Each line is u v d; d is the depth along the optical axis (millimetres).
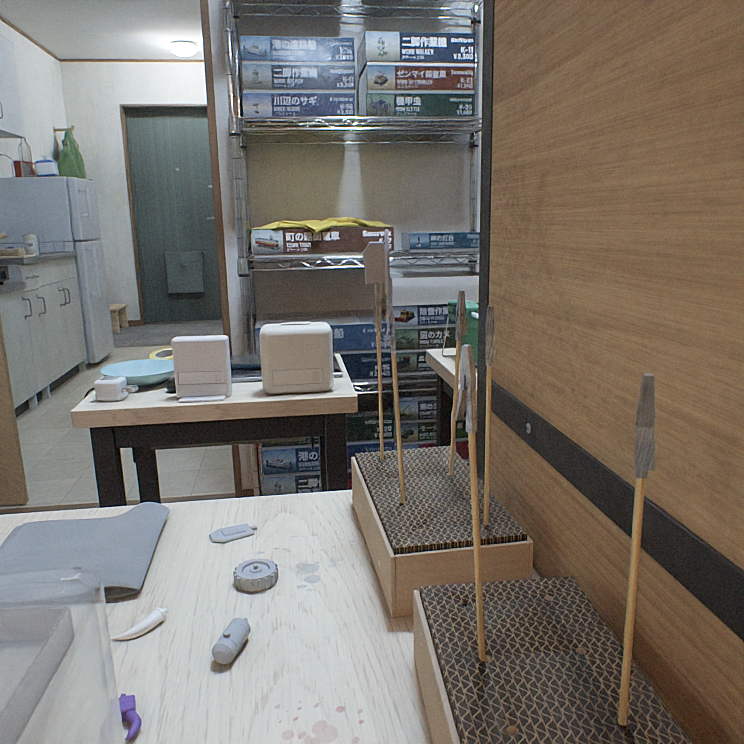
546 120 397
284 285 2079
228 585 428
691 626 274
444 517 420
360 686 332
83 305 4287
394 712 314
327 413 888
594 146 338
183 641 371
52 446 2858
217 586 427
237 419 898
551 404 413
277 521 518
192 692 330
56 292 3803
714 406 252
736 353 238
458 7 1960
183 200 6126
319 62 1702
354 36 1939
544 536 435
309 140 1989
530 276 437
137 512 504
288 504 549
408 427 1964
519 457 476
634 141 300
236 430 901
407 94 1742
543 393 425
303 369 887
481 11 1971
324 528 505
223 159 1968
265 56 1677
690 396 268
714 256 248
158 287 6276
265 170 1991
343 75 1712
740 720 245
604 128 327
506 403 490
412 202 2074
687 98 259
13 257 3328
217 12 1874
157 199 6093
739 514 241
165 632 379
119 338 5553
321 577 436
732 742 250
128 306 6165
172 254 6143
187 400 867
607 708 253
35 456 2737
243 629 364
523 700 259
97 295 4318
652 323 293
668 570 284
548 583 342
